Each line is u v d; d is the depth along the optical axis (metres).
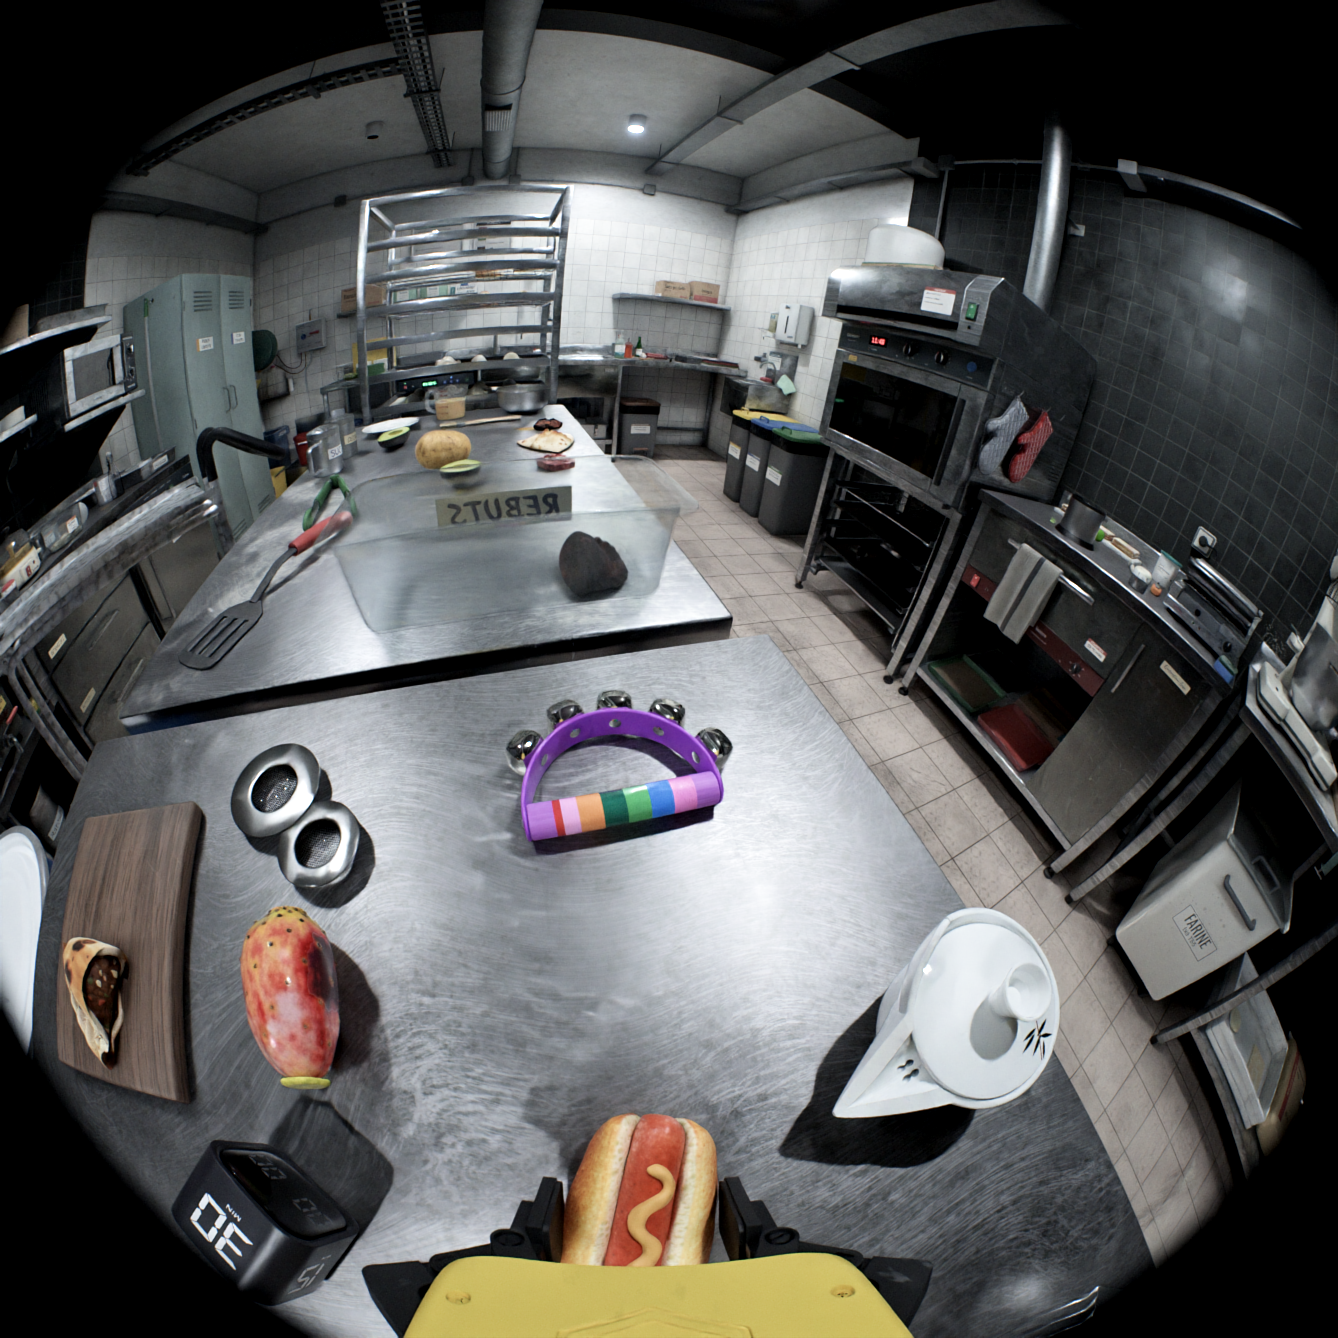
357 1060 0.128
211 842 0.181
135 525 0.516
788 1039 0.173
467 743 0.286
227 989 0.123
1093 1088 0.581
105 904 0.100
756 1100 0.149
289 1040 0.098
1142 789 0.849
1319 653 0.343
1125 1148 0.368
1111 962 0.889
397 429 0.827
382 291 2.314
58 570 0.352
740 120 1.433
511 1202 0.096
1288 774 0.391
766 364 3.270
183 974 0.114
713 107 1.449
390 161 1.621
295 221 1.586
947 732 1.671
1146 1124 0.396
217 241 1.047
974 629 1.709
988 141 0.880
